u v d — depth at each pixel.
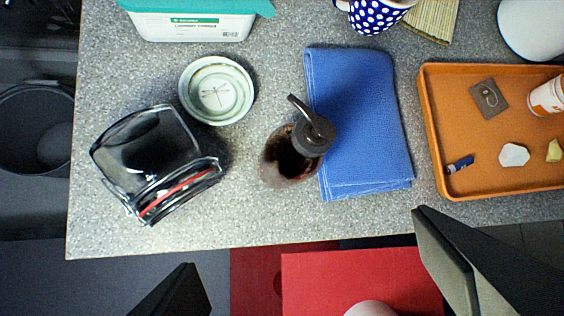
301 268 0.615
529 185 0.536
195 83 0.431
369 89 0.477
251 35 0.475
